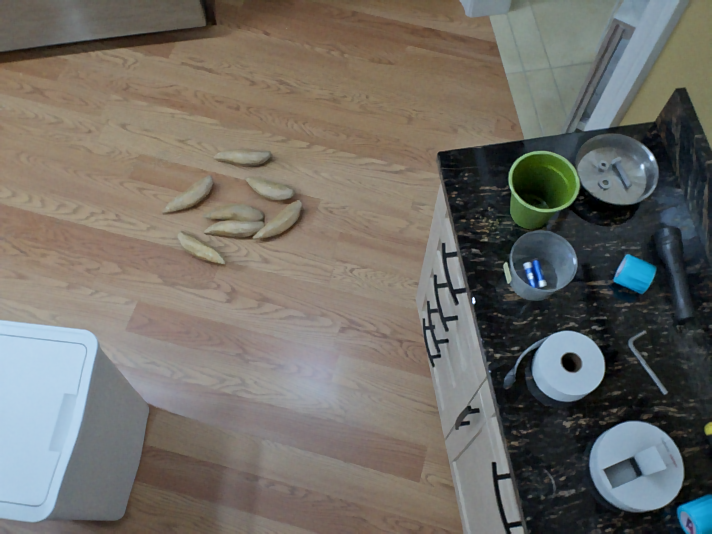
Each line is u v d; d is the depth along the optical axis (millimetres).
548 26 2618
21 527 1911
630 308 1209
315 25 2602
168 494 1952
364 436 2021
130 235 2257
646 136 1346
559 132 2438
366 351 2119
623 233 1265
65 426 1470
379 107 2467
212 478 1970
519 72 2536
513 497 1236
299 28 2595
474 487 1609
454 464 1821
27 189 2315
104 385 1617
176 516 1930
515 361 1169
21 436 1452
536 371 1135
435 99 2484
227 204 2255
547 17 2635
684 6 1228
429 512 1944
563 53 2571
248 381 2078
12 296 2169
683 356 1177
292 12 2623
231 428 2024
